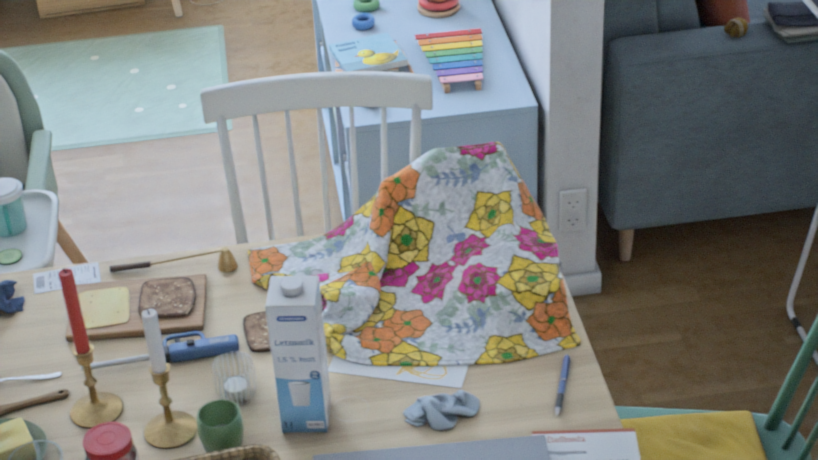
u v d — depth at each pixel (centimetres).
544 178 337.5
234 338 223.7
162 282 236.8
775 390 321.3
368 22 357.3
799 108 338.3
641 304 348.7
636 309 347.2
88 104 440.4
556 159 330.6
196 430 209.8
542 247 230.8
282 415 206.9
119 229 385.0
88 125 429.9
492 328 222.8
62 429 211.8
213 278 240.8
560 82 319.2
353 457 201.0
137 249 377.0
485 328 224.0
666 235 371.7
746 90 333.2
